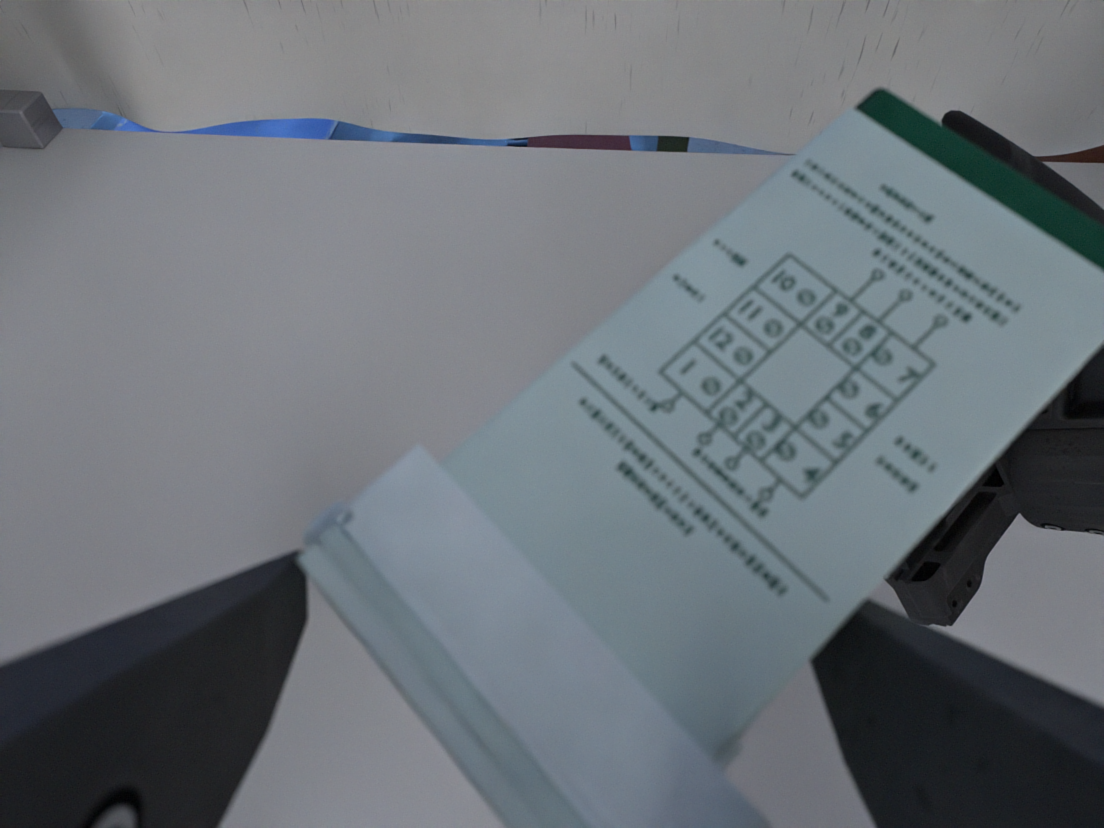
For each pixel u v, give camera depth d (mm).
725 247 95
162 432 464
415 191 618
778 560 80
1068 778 57
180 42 632
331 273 555
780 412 86
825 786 328
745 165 627
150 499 433
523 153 649
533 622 78
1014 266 92
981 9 554
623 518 83
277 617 85
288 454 450
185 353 507
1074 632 368
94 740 56
